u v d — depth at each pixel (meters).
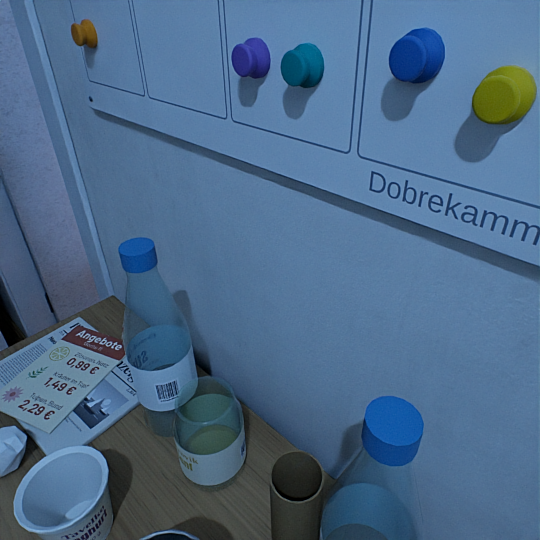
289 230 0.351
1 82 1.250
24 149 1.359
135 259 0.364
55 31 0.492
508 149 0.204
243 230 0.397
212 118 0.348
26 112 1.324
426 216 0.249
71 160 0.597
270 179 0.342
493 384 0.275
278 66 0.279
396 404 0.234
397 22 0.215
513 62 0.188
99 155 0.548
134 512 0.411
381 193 0.264
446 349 0.289
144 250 0.368
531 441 0.272
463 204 0.231
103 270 0.700
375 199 0.269
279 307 0.407
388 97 0.235
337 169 0.280
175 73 0.357
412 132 0.234
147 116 0.415
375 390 0.359
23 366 0.558
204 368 0.597
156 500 0.420
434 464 0.345
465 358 0.281
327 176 0.289
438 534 0.380
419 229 0.266
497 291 0.246
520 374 0.258
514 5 0.179
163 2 0.331
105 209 0.609
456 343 0.282
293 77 0.255
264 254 0.389
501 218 0.220
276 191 0.343
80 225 0.680
